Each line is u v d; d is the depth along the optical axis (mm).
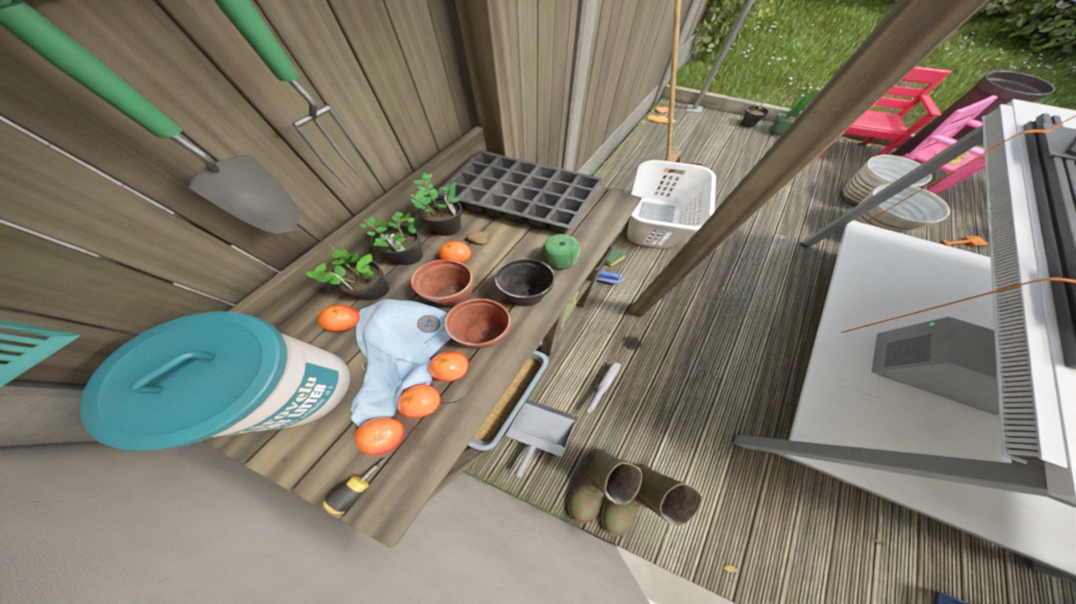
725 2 2311
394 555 500
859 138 2207
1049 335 549
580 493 1057
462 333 559
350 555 457
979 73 2712
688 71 2672
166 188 390
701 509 1089
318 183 552
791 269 1624
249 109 418
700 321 1464
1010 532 880
